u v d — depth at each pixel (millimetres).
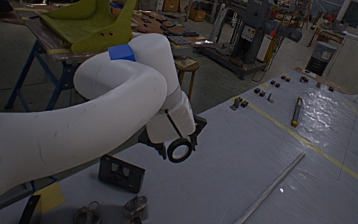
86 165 1427
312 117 1392
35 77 2058
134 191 636
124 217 578
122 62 299
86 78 294
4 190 199
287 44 6896
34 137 195
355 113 1653
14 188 728
